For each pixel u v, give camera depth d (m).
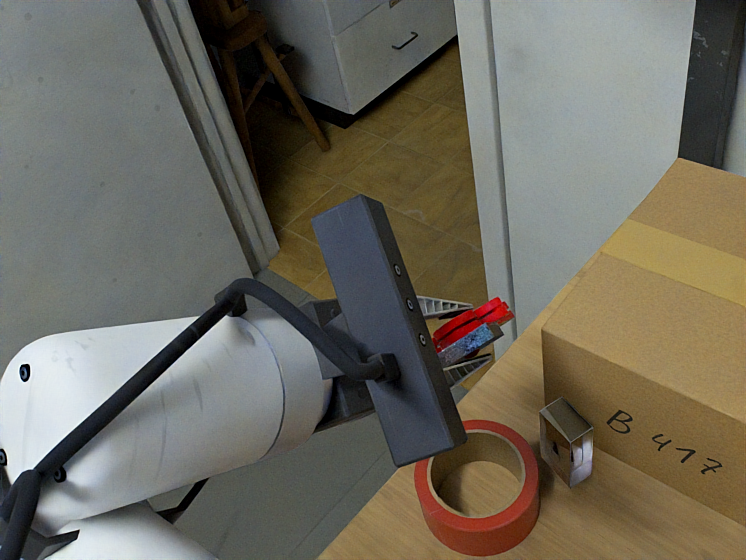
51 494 0.297
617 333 0.612
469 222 2.221
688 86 0.778
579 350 0.615
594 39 0.876
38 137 1.569
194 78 1.810
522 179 1.116
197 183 1.899
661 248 0.664
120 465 0.296
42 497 0.301
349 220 0.367
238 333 0.361
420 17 2.603
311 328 0.314
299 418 0.374
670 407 0.586
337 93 2.535
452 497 0.690
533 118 1.022
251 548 1.654
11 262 1.641
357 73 2.489
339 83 2.491
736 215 0.675
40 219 1.647
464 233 2.194
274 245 2.252
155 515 0.344
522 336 0.798
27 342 1.750
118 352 0.310
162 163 1.804
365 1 2.388
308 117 2.447
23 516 0.256
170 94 1.742
